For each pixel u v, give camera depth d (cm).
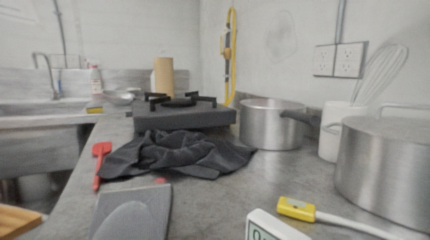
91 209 36.0
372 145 34.5
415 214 33.0
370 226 31.7
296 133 63.1
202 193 41.2
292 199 36.7
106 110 115.5
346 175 39.5
